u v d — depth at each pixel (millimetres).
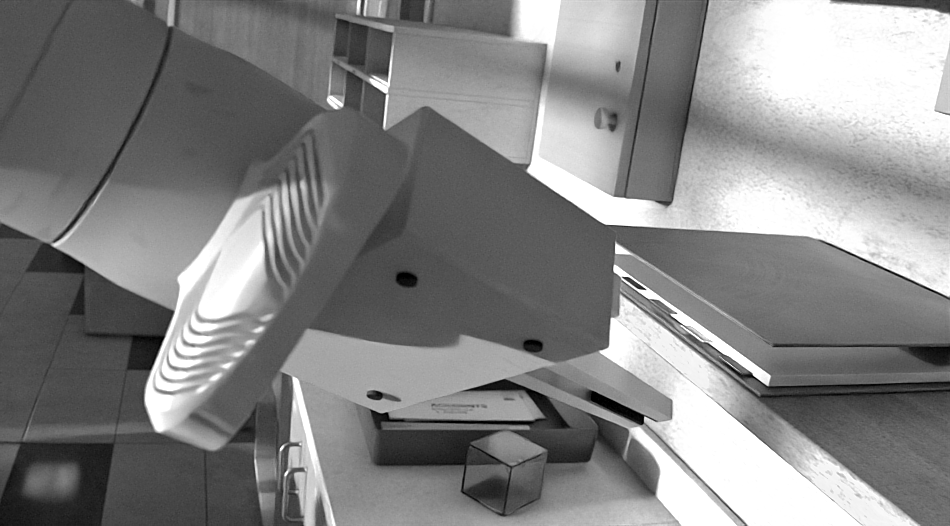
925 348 698
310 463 1366
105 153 207
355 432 1317
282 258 193
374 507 1126
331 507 1113
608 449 1359
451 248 232
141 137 210
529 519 1141
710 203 1161
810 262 823
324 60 3599
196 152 216
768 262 802
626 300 774
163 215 217
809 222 966
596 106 1284
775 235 924
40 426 2934
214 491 2706
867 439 542
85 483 2642
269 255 194
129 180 211
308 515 1377
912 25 818
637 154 1216
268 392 2668
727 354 650
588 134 1308
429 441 1230
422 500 1156
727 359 641
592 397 349
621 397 339
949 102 766
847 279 777
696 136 1197
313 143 194
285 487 1399
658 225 1292
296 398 1559
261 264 194
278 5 3487
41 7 197
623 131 1200
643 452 1274
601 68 1270
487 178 249
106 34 207
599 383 329
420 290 248
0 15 191
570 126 1372
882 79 858
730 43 1121
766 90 1046
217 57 232
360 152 191
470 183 244
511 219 251
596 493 1225
